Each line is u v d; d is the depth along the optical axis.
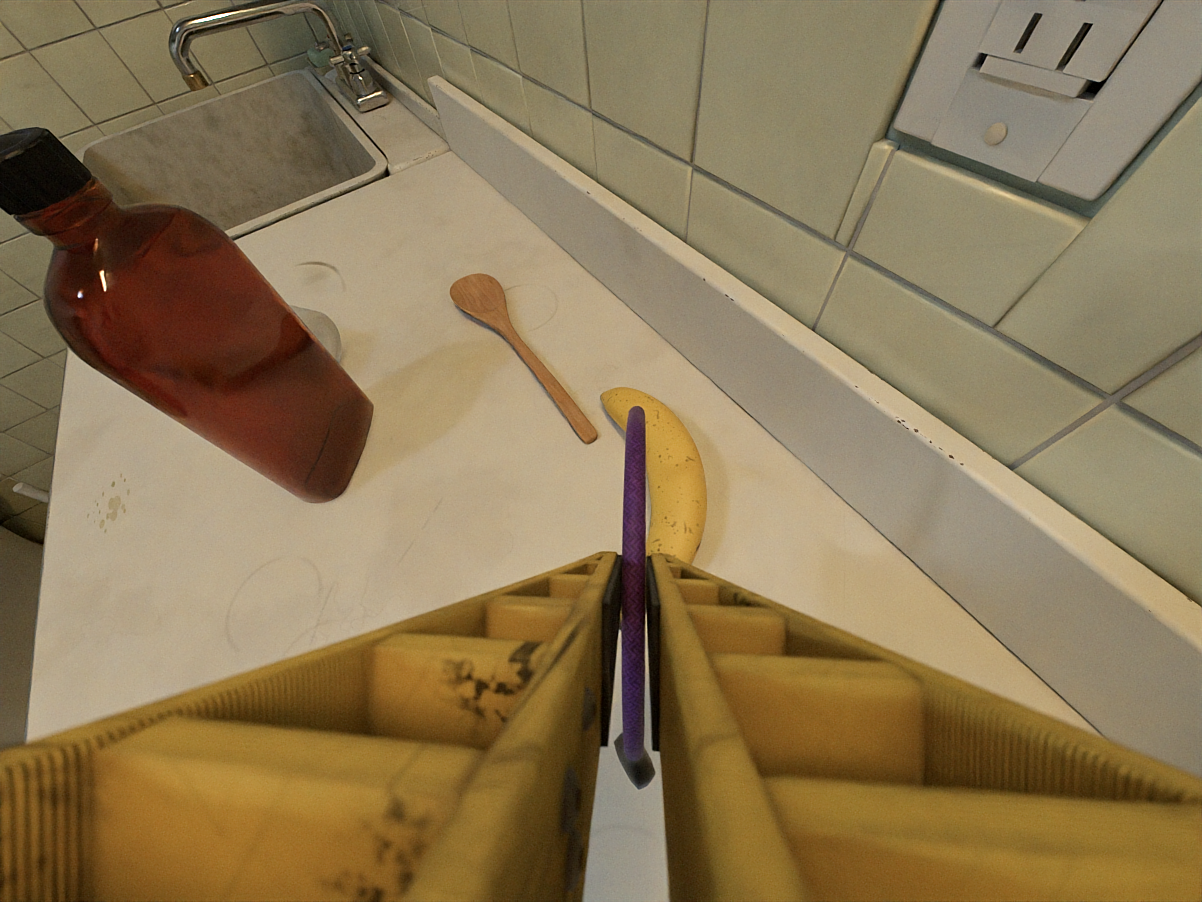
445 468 0.309
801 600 0.237
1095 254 0.130
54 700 0.252
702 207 0.263
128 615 0.275
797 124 0.188
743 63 0.194
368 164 0.665
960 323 0.173
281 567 0.282
